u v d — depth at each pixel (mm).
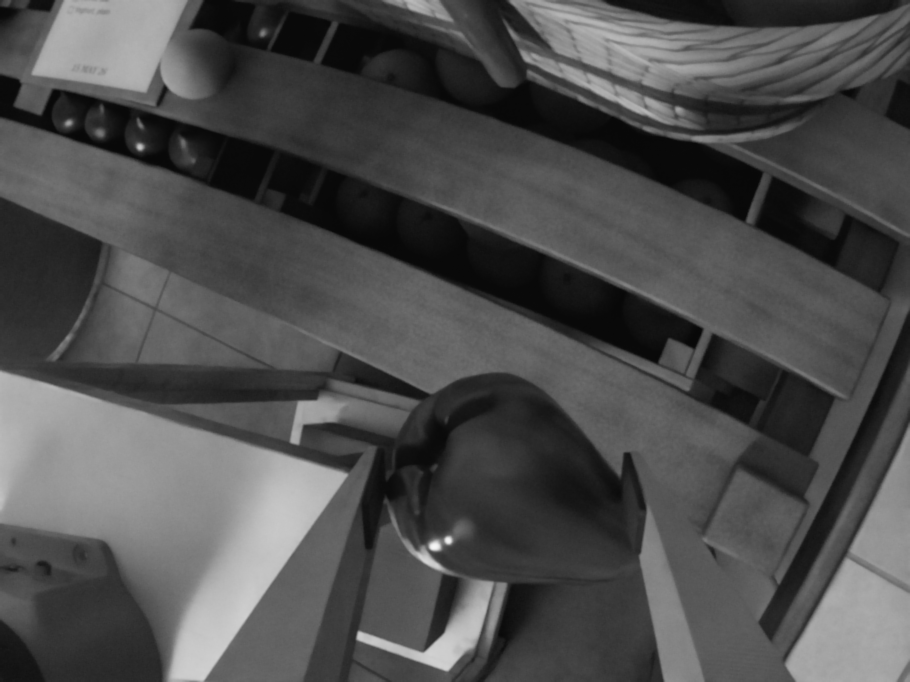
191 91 383
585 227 366
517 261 677
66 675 464
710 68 171
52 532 558
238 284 424
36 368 622
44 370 632
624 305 666
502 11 214
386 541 1076
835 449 601
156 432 519
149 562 533
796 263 338
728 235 346
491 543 208
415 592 1072
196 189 426
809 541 361
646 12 334
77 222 455
